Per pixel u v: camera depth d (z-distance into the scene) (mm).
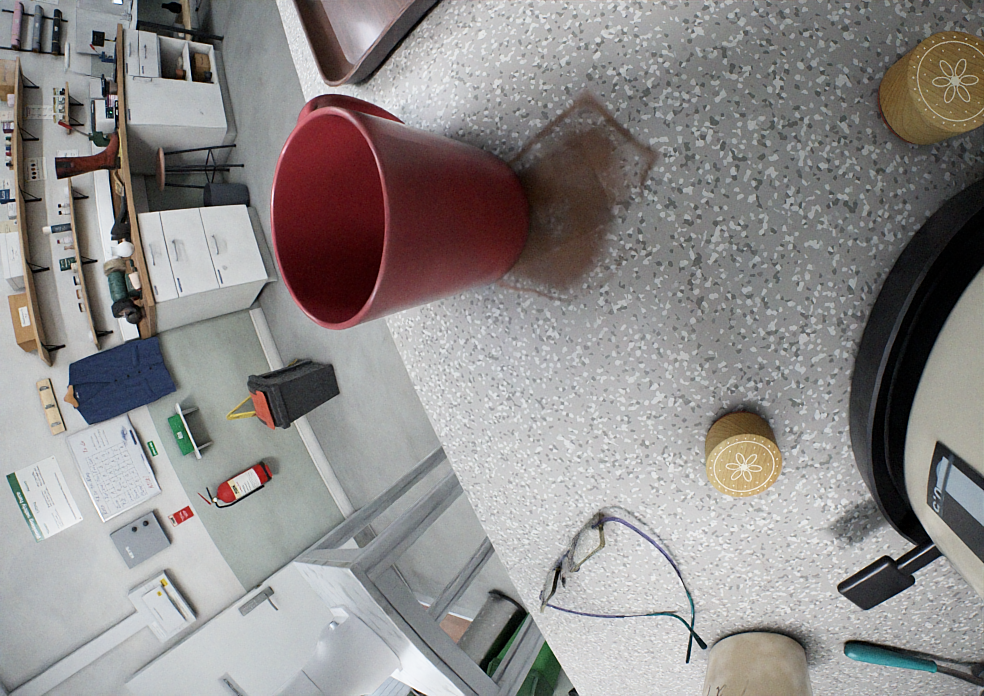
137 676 911
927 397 64
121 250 1316
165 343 1782
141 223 1378
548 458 205
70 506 1058
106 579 1076
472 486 252
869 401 88
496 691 412
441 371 232
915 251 72
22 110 993
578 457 194
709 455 128
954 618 76
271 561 1918
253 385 1713
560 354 181
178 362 1830
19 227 965
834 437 113
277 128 1714
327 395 1973
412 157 96
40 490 951
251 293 2096
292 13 213
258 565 1837
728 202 117
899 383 79
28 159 1065
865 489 106
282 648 1603
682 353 146
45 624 738
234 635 1424
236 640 1418
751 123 101
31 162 1083
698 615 176
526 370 195
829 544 120
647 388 160
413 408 1695
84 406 1244
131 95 1318
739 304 126
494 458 230
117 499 1286
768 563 142
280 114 1665
